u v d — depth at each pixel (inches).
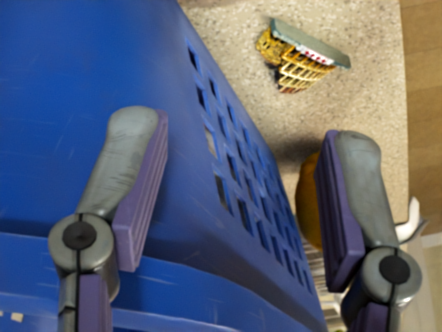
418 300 123.18
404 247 32.59
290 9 13.45
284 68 14.99
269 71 15.87
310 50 14.03
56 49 7.84
